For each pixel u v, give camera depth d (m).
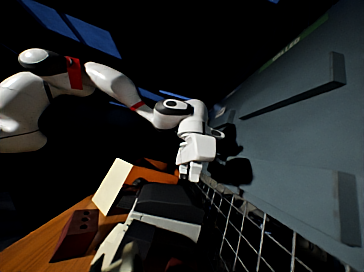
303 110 0.224
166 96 4.221
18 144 0.339
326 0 1.181
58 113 6.011
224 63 1.938
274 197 0.182
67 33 3.500
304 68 0.237
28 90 0.329
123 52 3.272
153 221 0.254
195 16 1.768
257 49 0.620
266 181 0.206
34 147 0.379
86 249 0.203
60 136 5.688
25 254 0.181
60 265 0.178
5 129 0.321
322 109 0.194
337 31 0.231
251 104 0.365
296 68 0.288
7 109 0.305
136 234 0.190
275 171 0.198
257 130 0.320
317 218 0.130
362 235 0.113
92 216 0.244
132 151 5.194
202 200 0.864
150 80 4.159
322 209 0.130
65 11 2.715
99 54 3.891
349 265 0.113
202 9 1.654
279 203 0.172
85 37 3.332
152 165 0.940
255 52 0.627
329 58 0.198
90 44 3.572
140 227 0.208
